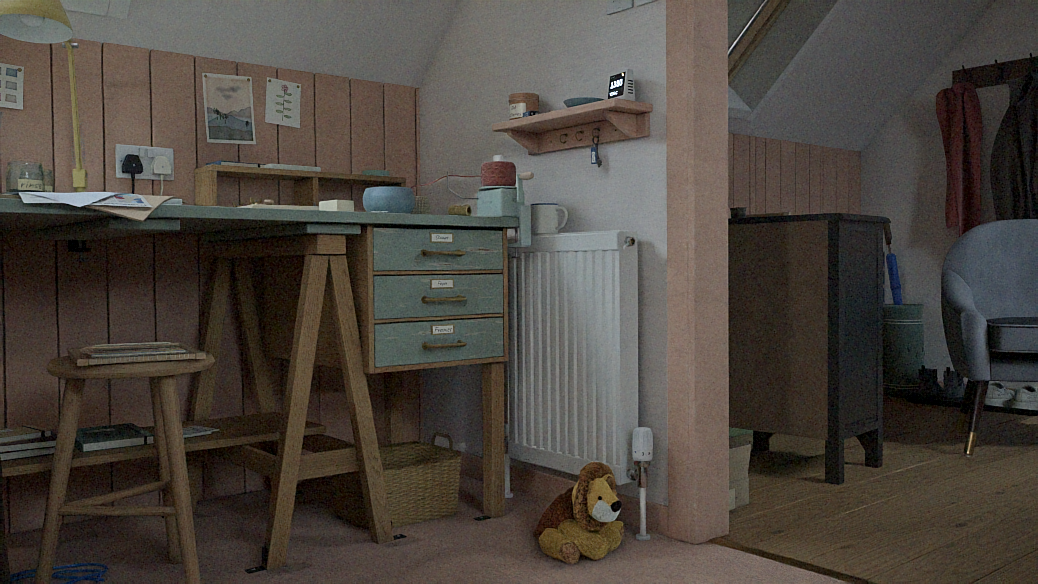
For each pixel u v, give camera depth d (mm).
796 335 2740
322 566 1969
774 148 4259
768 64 3905
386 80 2894
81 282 2331
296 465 1985
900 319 4390
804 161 4420
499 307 2306
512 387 2474
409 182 2964
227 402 2584
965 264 3376
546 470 2525
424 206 2500
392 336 2104
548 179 2487
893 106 4540
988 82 4228
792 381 2753
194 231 2370
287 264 2392
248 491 2628
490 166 2300
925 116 4485
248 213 1844
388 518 2139
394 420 2725
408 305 2131
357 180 2685
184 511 1728
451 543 2126
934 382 4221
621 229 2273
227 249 2404
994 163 4121
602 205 2324
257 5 2477
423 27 2797
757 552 2025
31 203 1590
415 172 2978
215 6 2422
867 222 2787
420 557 2025
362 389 2088
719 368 2142
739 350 2877
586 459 2249
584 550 1990
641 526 2143
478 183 2740
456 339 2221
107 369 1659
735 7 3742
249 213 1846
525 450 2435
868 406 2821
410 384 2979
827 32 3791
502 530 2228
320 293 2016
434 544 2119
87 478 2348
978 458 3006
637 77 2217
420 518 2308
